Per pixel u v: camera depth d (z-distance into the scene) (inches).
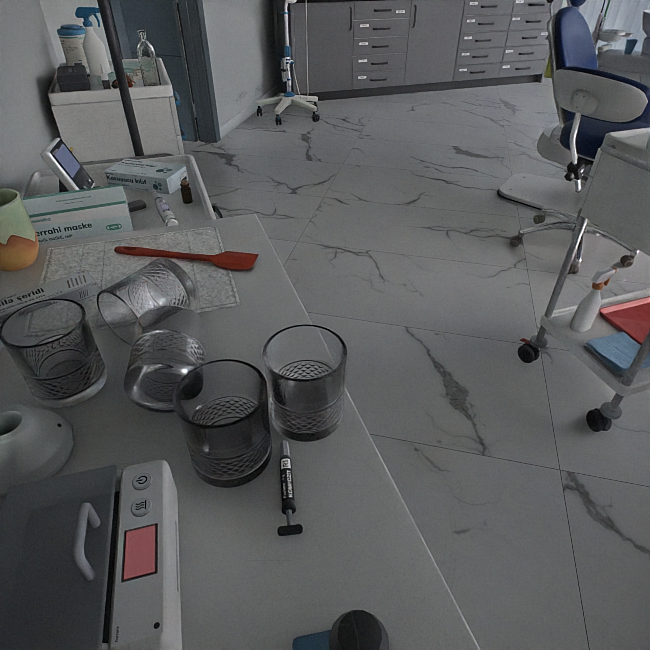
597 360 62.36
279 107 167.35
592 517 54.61
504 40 202.81
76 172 42.84
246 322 25.86
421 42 191.95
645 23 107.68
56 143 41.59
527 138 158.97
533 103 193.13
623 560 50.84
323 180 130.50
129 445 19.56
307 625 14.46
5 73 52.97
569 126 88.09
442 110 184.59
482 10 192.45
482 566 50.28
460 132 163.60
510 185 125.08
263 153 146.69
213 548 16.27
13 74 56.16
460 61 201.88
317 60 183.09
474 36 197.58
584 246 103.00
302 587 15.30
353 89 196.39
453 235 106.56
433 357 75.41
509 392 69.65
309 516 17.19
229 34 153.16
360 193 123.94
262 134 160.93
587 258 99.12
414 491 57.08
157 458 19.07
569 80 77.89
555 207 114.90
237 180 130.22
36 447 17.77
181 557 16.03
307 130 164.52
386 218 112.90
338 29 179.13
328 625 14.46
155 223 40.76
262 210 115.92
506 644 44.72
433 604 14.93
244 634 14.26
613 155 50.06
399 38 188.26
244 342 24.58
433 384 70.83
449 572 49.79
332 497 17.78
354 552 16.19
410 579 15.51
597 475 58.90
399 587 15.32
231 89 160.32
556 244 103.62
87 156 71.48
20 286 28.42
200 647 14.00
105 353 23.88
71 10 89.94
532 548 51.79
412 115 179.15
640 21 197.50
